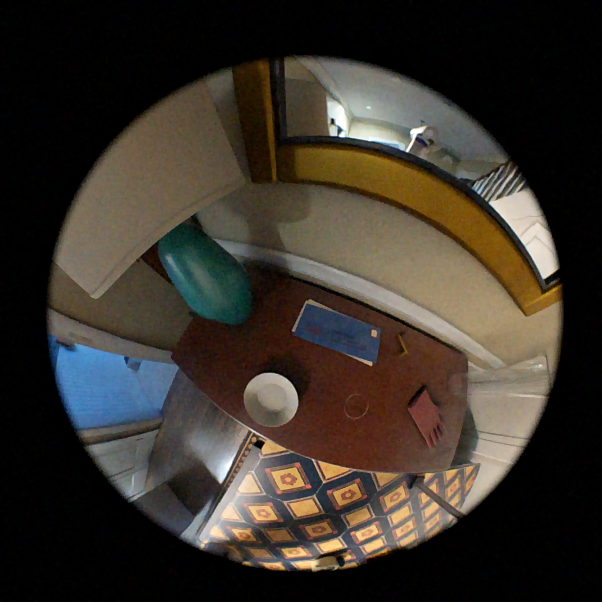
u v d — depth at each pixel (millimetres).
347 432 218
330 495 165
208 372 273
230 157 64
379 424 220
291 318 346
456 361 270
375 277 283
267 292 384
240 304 256
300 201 196
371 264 257
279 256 349
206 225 347
